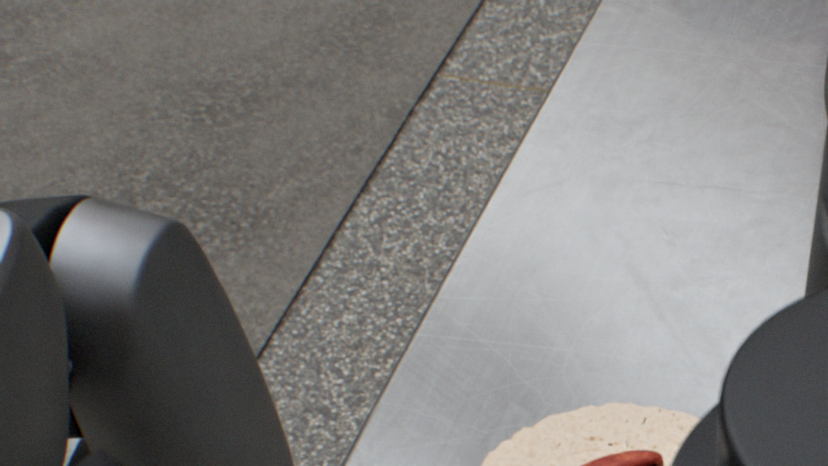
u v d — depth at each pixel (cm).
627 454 50.0
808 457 33.3
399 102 208.5
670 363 55.4
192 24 218.9
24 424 71.7
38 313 72.8
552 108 63.3
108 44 216.4
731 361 34.9
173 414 83.0
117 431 82.5
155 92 210.0
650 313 56.7
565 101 63.6
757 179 60.9
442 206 196.7
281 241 193.0
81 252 80.9
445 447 53.1
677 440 51.6
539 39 216.4
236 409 86.9
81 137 204.7
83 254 80.8
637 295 57.3
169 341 82.4
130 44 216.3
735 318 56.6
